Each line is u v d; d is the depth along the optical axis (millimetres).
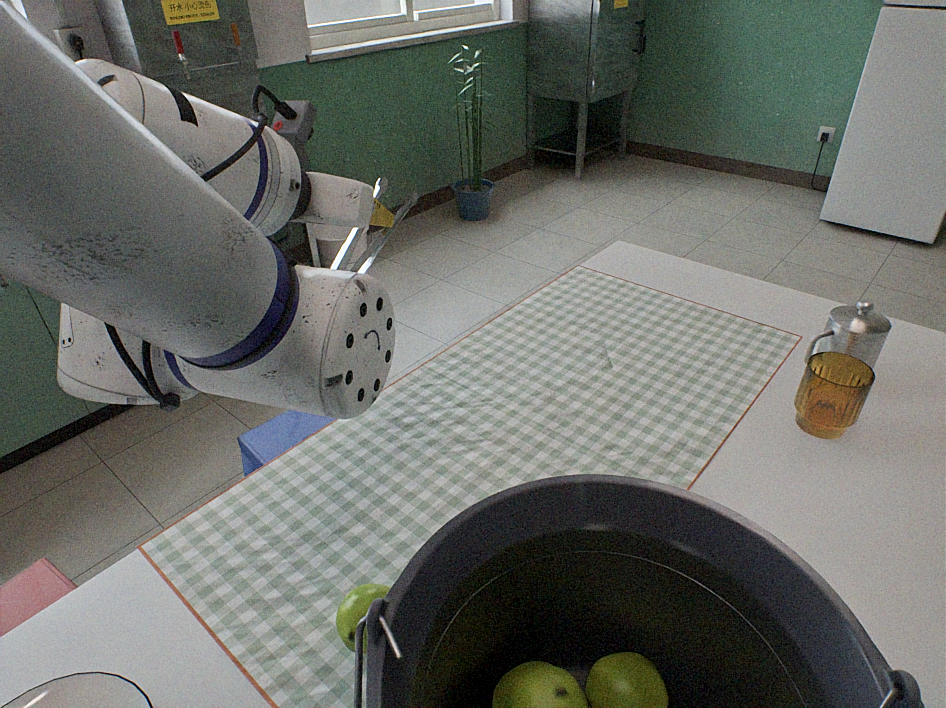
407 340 2478
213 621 642
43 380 1847
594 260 1339
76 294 251
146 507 1769
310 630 631
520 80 3924
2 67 182
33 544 1665
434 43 3273
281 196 505
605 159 4429
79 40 2011
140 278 257
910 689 329
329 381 375
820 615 397
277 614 647
